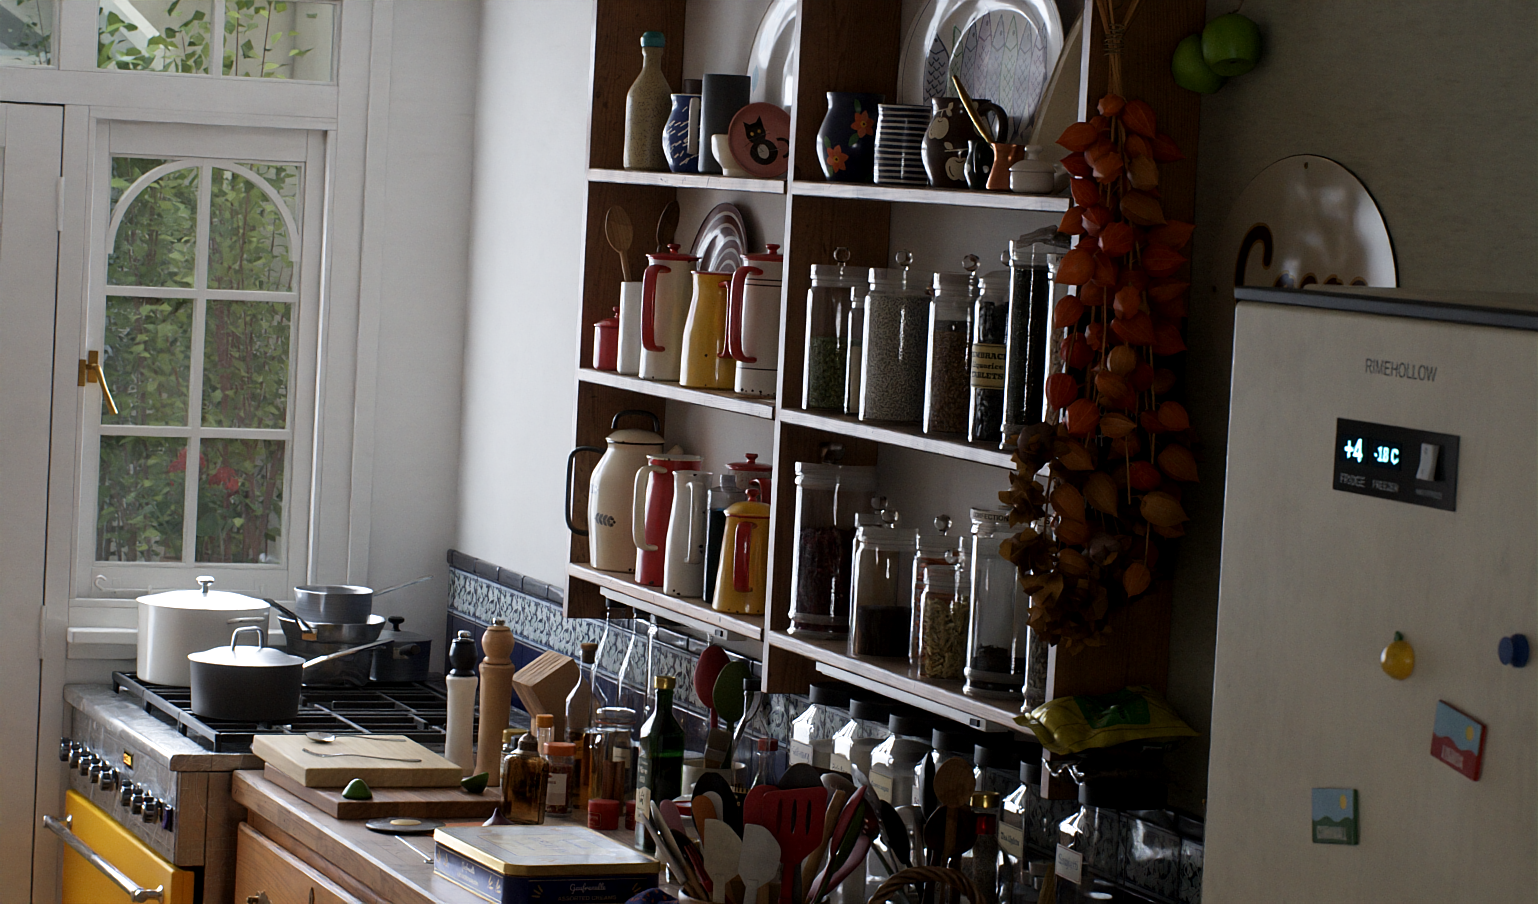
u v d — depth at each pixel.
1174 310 5.229
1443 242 4.747
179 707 7.625
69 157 7.952
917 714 5.845
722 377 6.586
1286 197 5.087
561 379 7.677
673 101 6.736
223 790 7.206
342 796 6.779
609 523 6.970
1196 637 5.289
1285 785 3.594
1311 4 5.052
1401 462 3.421
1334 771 3.515
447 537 8.267
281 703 7.433
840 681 6.276
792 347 6.209
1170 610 5.353
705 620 6.475
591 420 7.102
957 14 5.989
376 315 8.171
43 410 7.973
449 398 8.247
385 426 8.206
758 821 5.238
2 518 7.962
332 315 8.153
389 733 7.344
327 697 7.823
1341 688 3.507
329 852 6.602
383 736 7.259
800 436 6.224
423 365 8.224
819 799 5.229
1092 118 5.238
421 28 8.172
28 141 7.925
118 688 7.997
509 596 7.904
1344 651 3.504
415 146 8.185
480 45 8.198
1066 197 5.302
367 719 7.546
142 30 12.135
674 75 7.107
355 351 8.174
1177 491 5.208
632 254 7.105
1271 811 3.616
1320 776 3.537
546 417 7.753
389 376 8.202
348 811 6.726
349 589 8.021
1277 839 3.605
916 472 6.135
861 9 6.207
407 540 8.239
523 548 7.861
